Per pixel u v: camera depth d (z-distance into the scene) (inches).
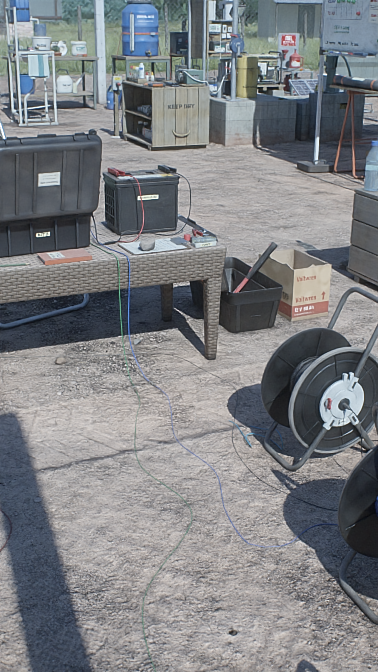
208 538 84.04
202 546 82.76
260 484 93.82
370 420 98.33
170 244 120.68
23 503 89.63
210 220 213.14
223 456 99.68
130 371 122.98
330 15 260.85
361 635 70.99
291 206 230.01
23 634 70.66
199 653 68.81
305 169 280.11
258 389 117.56
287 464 96.75
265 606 74.41
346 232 203.18
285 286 143.64
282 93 501.03
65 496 91.04
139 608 73.98
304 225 209.42
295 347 98.33
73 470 96.21
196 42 443.68
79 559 80.54
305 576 78.47
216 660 68.08
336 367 93.46
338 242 194.14
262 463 98.22
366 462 73.30
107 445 101.87
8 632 70.86
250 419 108.86
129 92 341.80
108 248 118.58
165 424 107.28
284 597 75.59
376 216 156.23
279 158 306.74
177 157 305.97
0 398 113.92
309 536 84.53
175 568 79.41
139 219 126.29
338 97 338.85
